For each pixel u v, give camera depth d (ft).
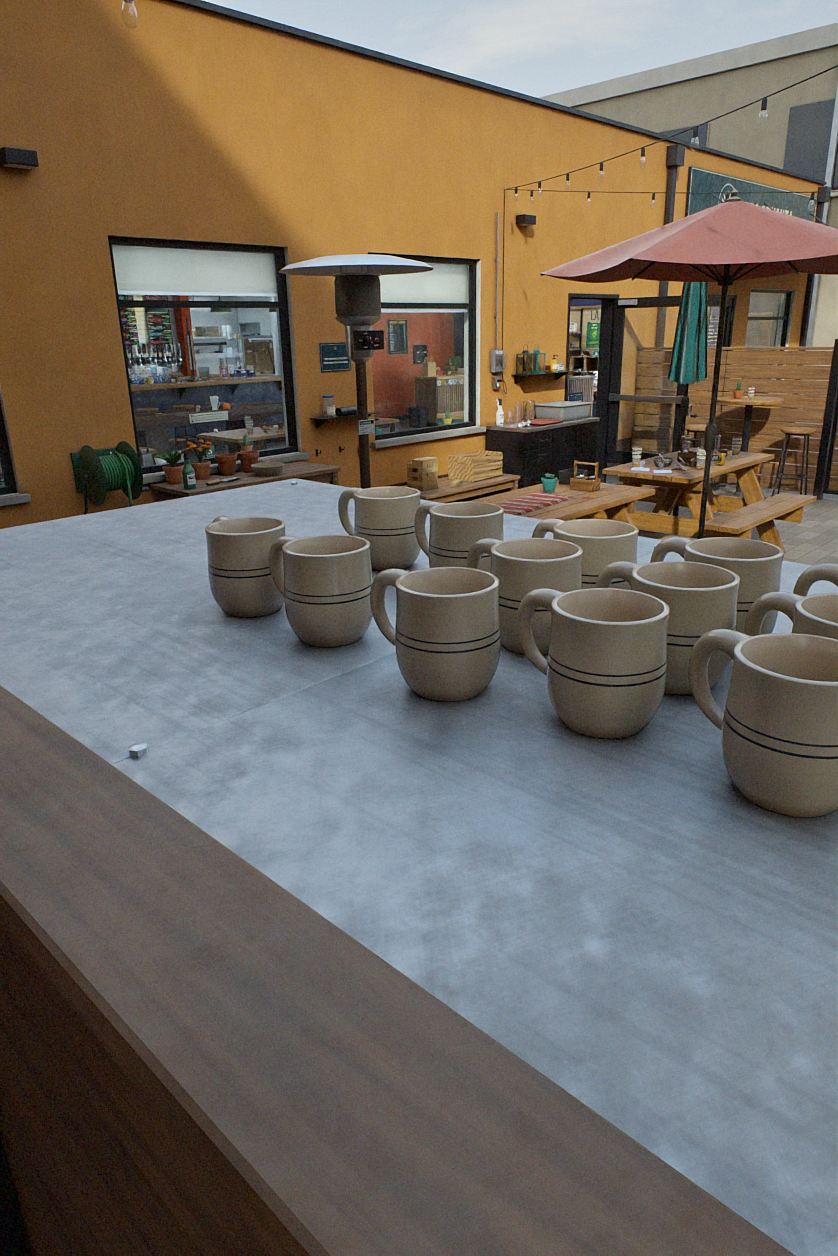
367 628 2.660
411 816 1.695
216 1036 1.021
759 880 1.477
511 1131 0.892
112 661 2.541
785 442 27.626
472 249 24.260
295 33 18.573
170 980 1.111
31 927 1.229
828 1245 0.892
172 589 3.247
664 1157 0.990
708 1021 1.181
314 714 2.158
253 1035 1.021
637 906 1.418
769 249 14.104
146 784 1.839
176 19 16.729
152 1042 1.014
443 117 22.351
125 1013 1.059
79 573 3.496
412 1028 1.026
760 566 2.336
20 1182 3.267
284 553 2.547
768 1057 1.121
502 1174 0.846
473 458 24.289
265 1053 0.995
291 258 19.905
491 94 23.435
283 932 1.195
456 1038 1.010
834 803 1.617
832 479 28.244
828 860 1.527
